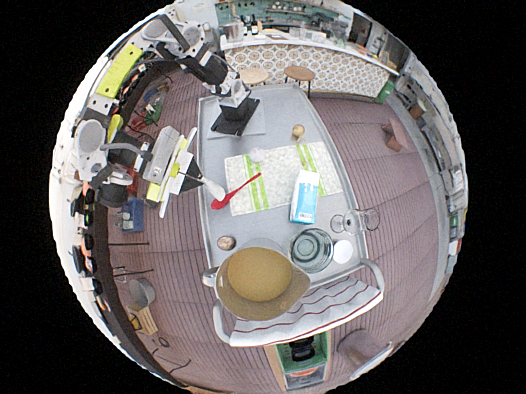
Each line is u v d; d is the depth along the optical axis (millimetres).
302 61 1103
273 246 253
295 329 213
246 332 234
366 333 692
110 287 498
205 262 1185
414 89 1272
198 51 159
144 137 1680
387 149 1420
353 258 339
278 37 783
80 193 588
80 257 402
